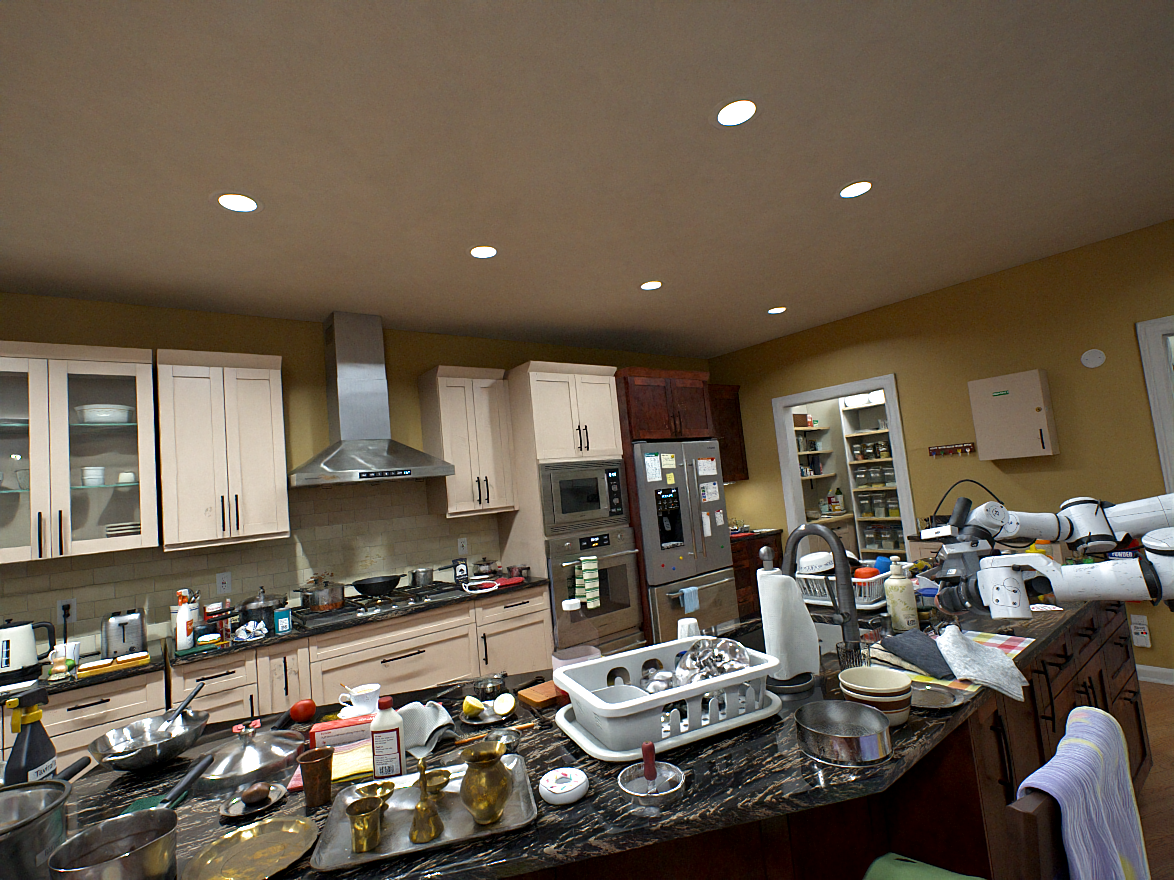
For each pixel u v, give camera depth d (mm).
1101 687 2073
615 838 931
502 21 1468
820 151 2223
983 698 1344
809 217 2805
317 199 2216
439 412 3734
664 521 4347
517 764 1186
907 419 4460
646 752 1059
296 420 3488
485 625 3420
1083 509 1468
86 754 2300
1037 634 1706
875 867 1198
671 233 2834
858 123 2063
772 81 1794
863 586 2248
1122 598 1004
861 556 6188
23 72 1483
